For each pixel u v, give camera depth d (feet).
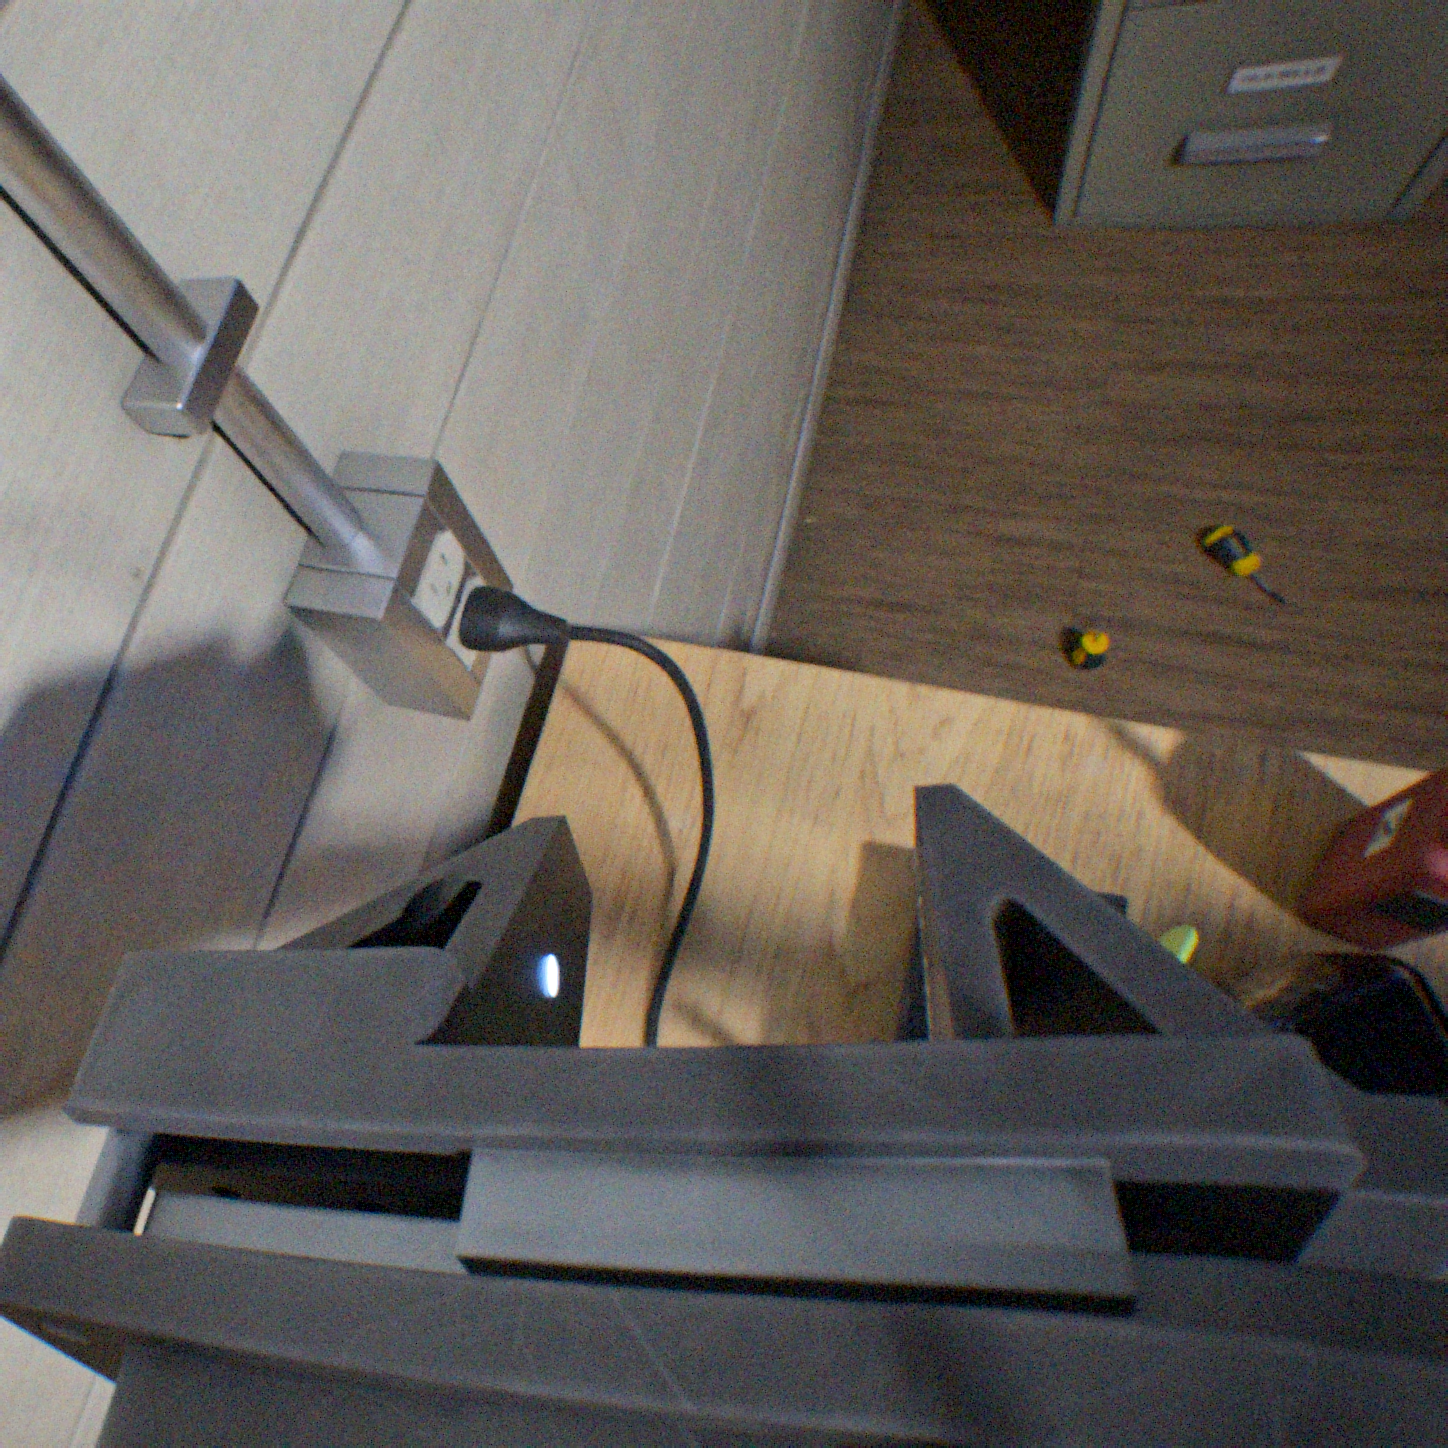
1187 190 4.098
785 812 1.781
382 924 0.356
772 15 2.944
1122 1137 0.185
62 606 1.031
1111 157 4.094
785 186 3.428
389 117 1.321
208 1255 0.244
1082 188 4.283
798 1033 1.653
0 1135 1.094
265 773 1.391
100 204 0.862
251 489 1.242
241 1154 0.299
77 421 0.996
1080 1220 0.185
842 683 1.809
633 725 1.952
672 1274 0.211
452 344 1.589
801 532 4.606
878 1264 0.194
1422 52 3.385
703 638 3.488
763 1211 0.211
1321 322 3.905
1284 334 3.951
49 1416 1.261
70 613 1.042
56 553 1.010
